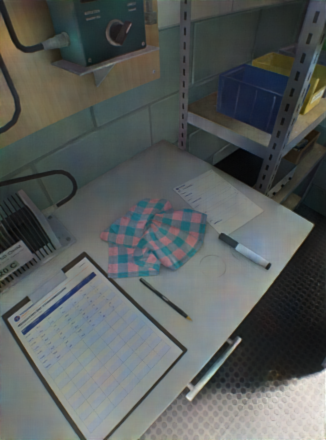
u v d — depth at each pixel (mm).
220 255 570
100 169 768
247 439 960
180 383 409
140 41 477
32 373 423
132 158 811
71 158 668
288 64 853
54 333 464
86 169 728
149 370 419
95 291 519
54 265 569
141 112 753
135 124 765
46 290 517
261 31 937
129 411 381
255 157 1188
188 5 592
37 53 446
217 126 772
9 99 458
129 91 676
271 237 594
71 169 689
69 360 432
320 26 429
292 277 1434
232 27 809
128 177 752
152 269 552
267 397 1056
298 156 1192
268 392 1069
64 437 361
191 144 1046
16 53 421
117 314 486
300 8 1043
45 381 411
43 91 496
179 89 789
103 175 764
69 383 407
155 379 409
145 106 756
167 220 615
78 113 607
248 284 521
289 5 969
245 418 1010
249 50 954
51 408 387
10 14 381
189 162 787
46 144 592
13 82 446
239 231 610
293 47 945
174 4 608
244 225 621
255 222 626
